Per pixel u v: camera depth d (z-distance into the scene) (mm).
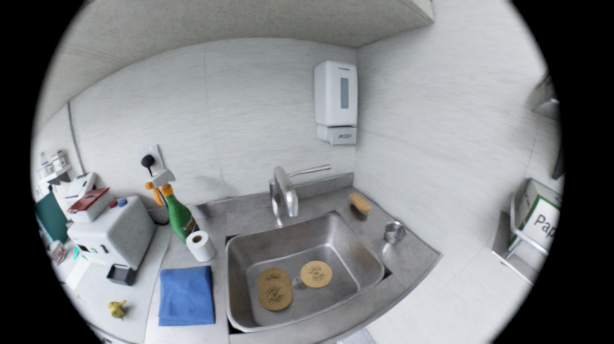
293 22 259
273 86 393
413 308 265
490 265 93
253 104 394
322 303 288
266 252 422
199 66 303
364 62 411
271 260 435
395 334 292
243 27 255
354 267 358
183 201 411
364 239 342
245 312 228
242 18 215
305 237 454
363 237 349
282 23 261
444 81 198
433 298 210
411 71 269
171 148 348
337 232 450
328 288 331
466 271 147
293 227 425
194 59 289
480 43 86
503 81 74
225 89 352
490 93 109
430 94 242
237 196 473
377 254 291
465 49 122
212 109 359
